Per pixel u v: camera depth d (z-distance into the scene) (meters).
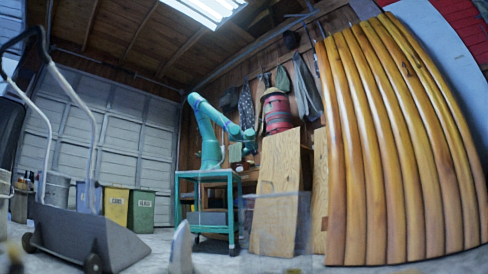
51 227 0.659
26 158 1.491
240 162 2.485
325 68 1.549
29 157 1.528
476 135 0.647
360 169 0.967
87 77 2.333
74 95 0.632
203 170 1.456
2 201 0.508
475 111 0.667
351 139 1.089
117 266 0.720
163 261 1.033
